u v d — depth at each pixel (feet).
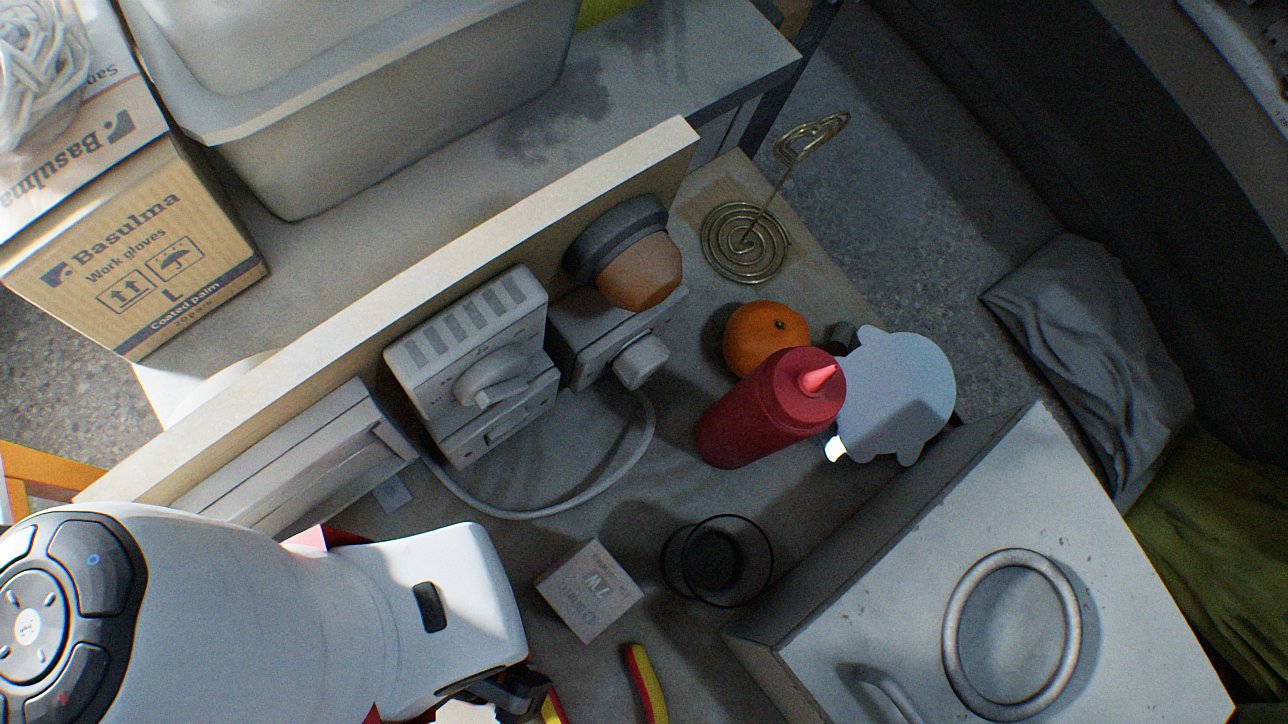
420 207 1.705
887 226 5.072
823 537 1.796
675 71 1.946
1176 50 2.883
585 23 1.907
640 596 1.305
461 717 1.530
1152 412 4.503
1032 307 4.728
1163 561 4.535
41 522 0.518
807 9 2.565
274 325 1.565
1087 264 4.763
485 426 1.374
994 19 4.833
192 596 0.545
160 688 0.488
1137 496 4.880
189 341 1.516
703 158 2.389
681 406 1.823
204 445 0.912
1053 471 1.488
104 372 3.828
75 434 3.693
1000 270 5.168
